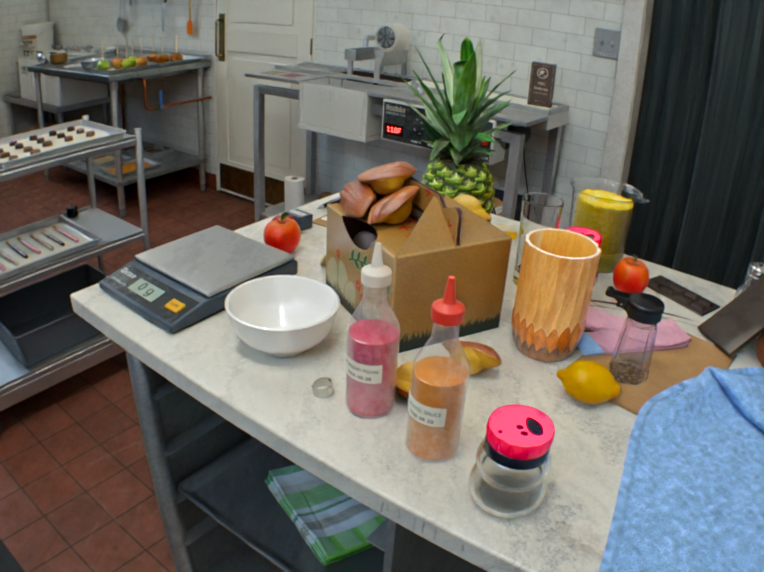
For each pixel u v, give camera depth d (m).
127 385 2.104
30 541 1.417
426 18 2.736
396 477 0.581
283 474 1.100
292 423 0.644
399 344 0.772
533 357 0.776
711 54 2.281
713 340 0.817
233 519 1.020
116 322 0.797
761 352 0.777
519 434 0.508
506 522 0.531
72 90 4.187
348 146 3.258
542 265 0.719
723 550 0.484
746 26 2.120
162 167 3.735
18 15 4.573
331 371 0.735
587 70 2.384
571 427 0.658
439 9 2.681
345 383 0.715
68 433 1.836
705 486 0.563
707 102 2.341
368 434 0.636
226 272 0.872
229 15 3.477
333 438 0.627
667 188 2.587
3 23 4.484
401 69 2.807
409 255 0.723
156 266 0.877
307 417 0.655
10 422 1.838
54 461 1.711
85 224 2.080
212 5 3.526
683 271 2.610
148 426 0.960
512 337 0.827
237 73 3.582
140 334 0.775
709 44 2.247
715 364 0.773
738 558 0.473
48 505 1.546
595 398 0.675
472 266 0.778
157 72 3.384
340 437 0.629
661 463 0.598
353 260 0.818
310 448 0.610
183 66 3.521
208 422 1.079
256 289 0.804
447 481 0.578
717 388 0.696
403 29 2.630
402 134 2.430
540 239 0.784
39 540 1.427
